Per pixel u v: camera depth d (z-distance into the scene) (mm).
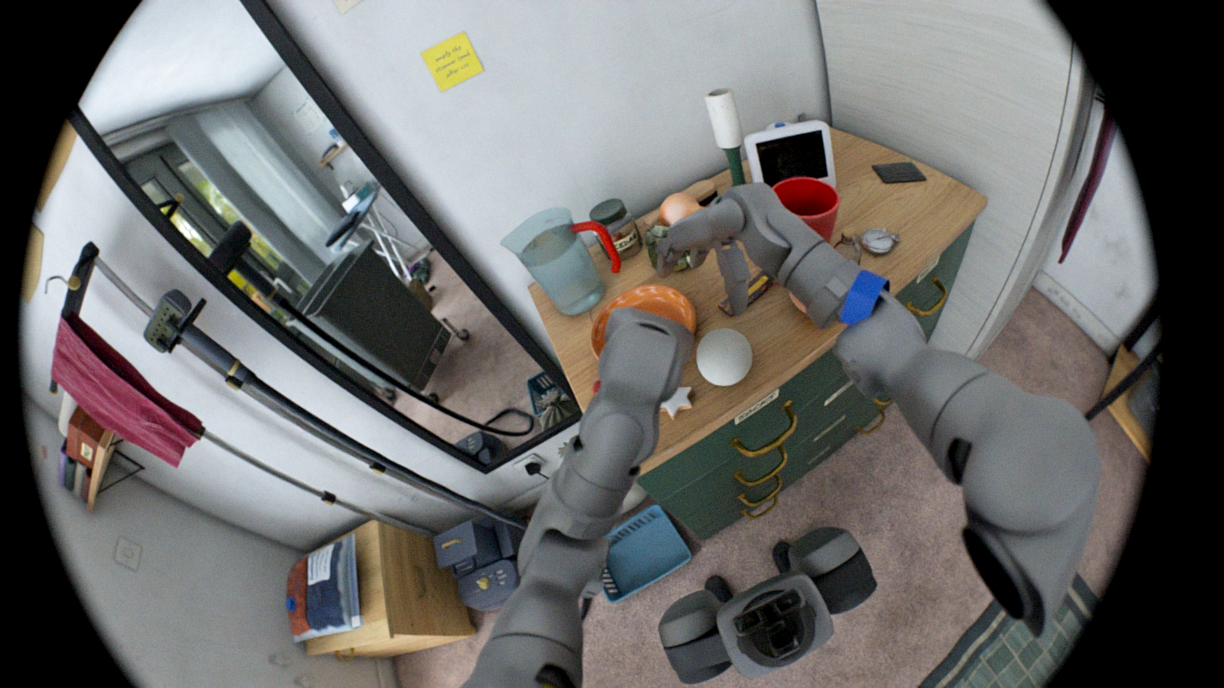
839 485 964
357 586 917
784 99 658
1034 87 199
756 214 306
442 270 657
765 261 312
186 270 424
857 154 588
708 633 386
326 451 845
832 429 754
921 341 204
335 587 821
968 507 97
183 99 256
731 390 433
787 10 508
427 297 680
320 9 299
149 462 579
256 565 876
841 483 964
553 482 279
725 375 408
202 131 307
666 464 475
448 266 656
